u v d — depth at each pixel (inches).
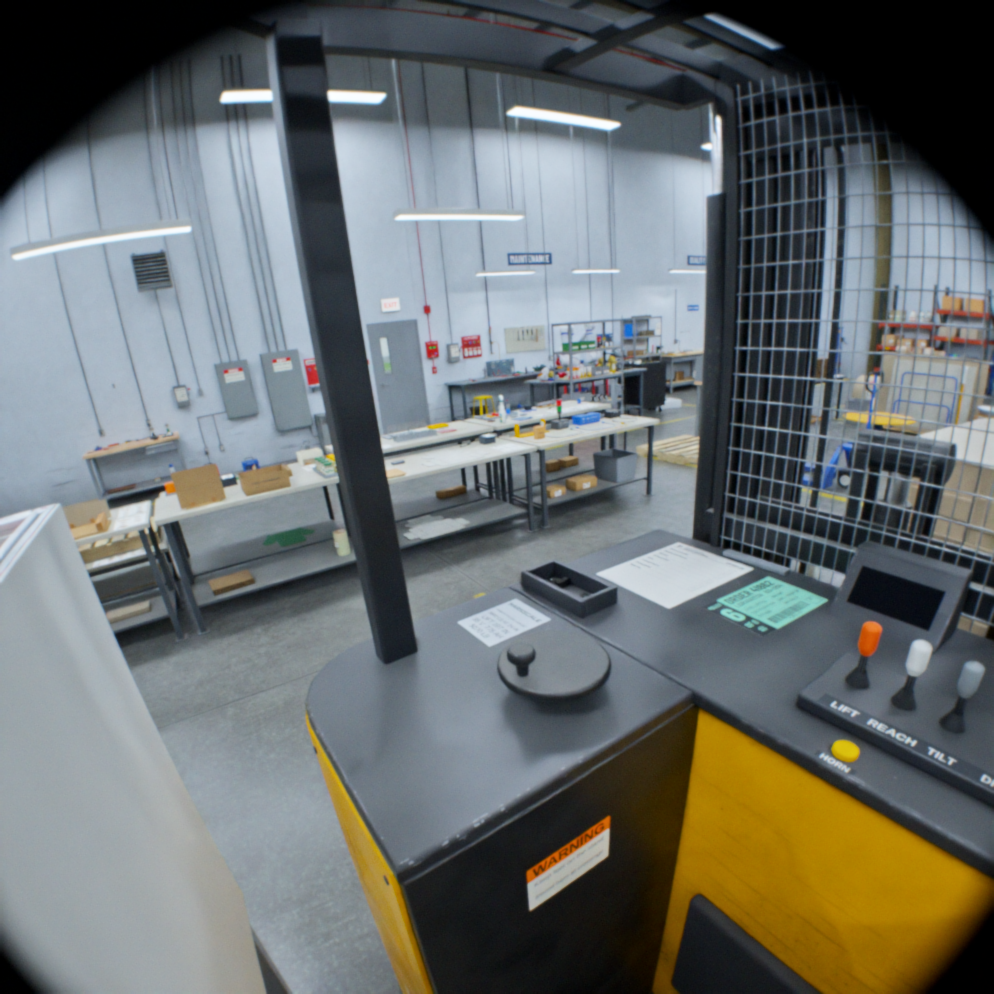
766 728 28.56
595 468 222.91
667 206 454.11
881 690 28.59
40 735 15.35
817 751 26.46
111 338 289.86
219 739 105.67
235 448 347.84
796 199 36.74
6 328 258.58
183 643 143.54
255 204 303.13
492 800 26.14
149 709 116.64
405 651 38.49
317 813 86.67
